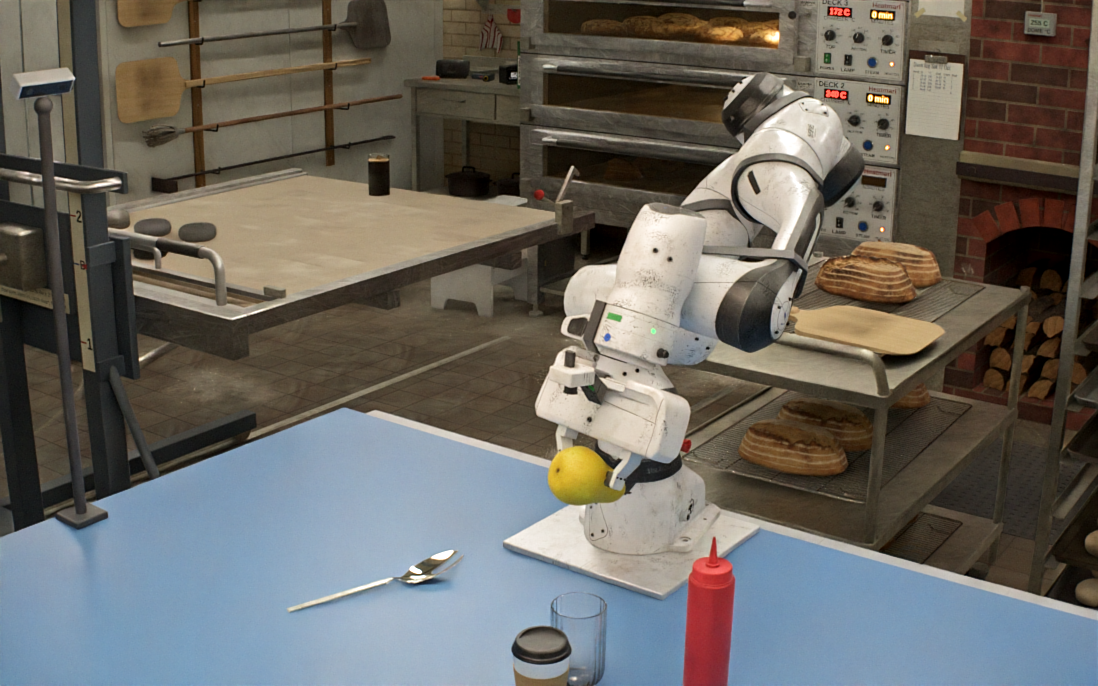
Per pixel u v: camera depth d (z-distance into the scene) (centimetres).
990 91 481.5
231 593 179.6
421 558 191.0
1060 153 471.3
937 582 183.2
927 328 295.9
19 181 307.9
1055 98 467.6
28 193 666.9
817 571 187.2
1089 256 533.6
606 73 562.4
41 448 469.1
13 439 358.2
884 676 159.7
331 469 221.8
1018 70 473.3
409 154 824.2
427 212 424.4
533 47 592.9
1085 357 498.5
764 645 167.6
